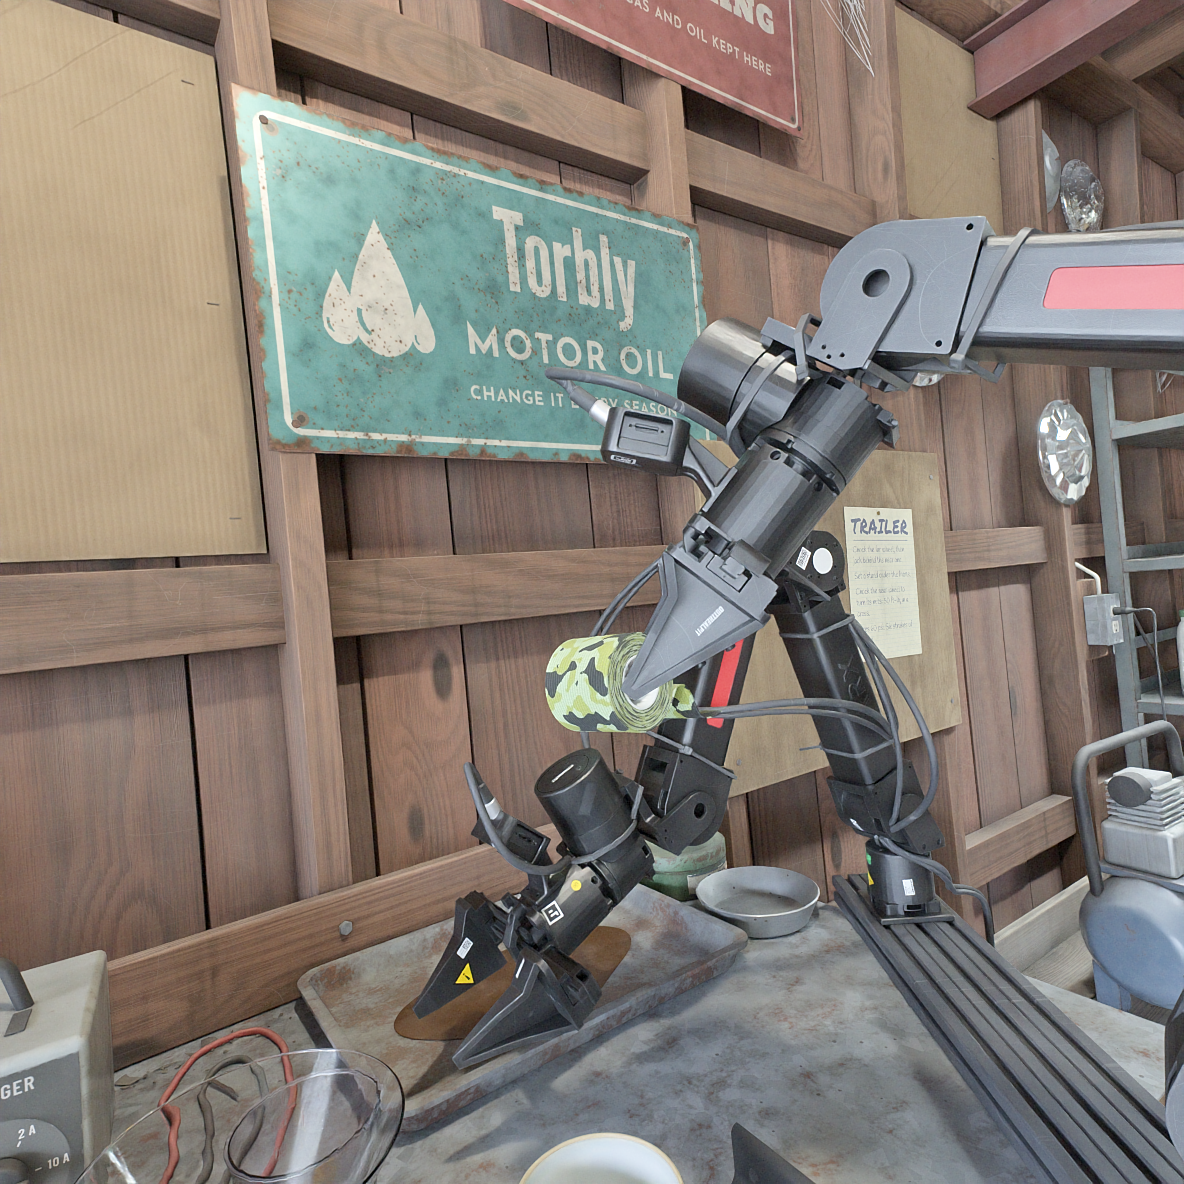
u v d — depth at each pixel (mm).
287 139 816
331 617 859
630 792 607
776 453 405
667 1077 586
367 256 860
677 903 829
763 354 423
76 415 765
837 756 743
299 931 761
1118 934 1314
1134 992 1313
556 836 941
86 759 762
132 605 750
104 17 812
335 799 807
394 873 830
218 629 792
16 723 732
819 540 683
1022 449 1918
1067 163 2149
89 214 783
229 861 830
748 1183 464
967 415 1792
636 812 608
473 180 945
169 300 818
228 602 799
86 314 775
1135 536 2201
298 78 923
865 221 1513
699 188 1250
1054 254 332
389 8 994
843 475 404
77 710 759
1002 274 339
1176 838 1309
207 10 825
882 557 1390
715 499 413
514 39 1105
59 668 753
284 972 751
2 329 736
